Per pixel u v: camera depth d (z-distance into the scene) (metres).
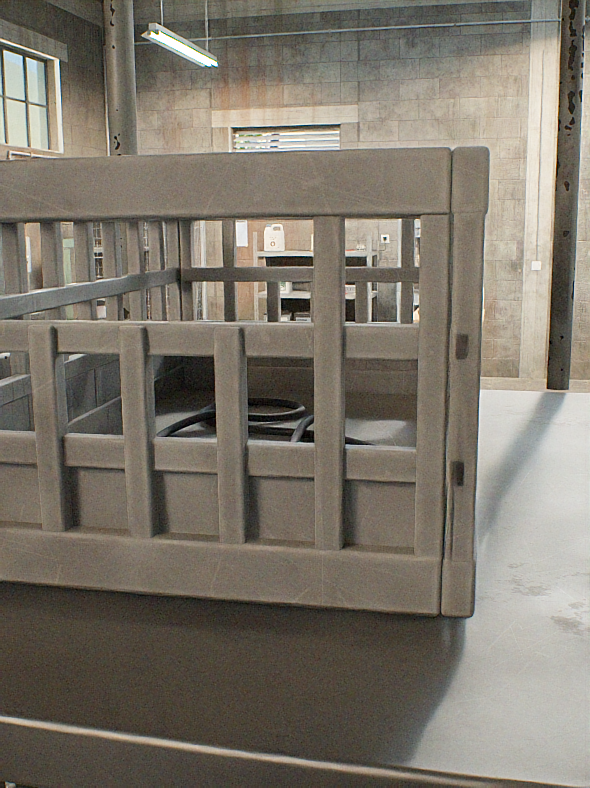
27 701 0.266
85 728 0.253
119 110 0.787
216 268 0.697
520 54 8.219
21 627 0.316
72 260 8.703
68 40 8.408
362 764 0.235
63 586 0.349
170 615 0.326
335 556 0.309
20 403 0.458
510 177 8.467
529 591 0.343
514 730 0.249
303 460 0.309
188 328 0.307
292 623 0.319
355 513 0.314
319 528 0.310
